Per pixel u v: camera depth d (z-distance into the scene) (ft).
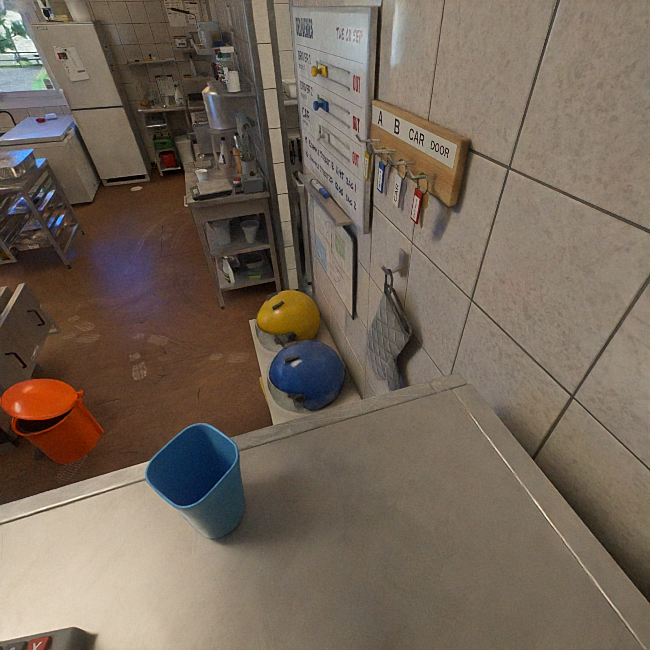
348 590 1.042
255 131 7.520
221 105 8.621
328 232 4.108
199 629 0.992
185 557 1.119
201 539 1.154
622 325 1.172
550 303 1.417
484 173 1.602
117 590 1.065
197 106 16.330
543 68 1.238
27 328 7.138
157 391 7.784
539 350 1.526
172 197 15.882
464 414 1.464
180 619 1.009
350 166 2.914
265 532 1.161
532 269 1.463
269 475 1.300
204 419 7.207
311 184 3.883
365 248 3.216
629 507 1.302
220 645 0.966
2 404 5.735
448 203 1.767
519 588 1.035
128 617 1.018
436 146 1.754
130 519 1.208
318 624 0.989
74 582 1.085
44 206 11.481
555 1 1.160
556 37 1.175
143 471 1.337
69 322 9.638
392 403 1.523
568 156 1.217
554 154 1.263
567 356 1.398
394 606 1.012
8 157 10.867
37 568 1.117
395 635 0.968
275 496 1.244
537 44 1.241
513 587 1.037
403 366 2.987
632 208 1.067
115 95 15.069
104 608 1.036
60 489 1.301
